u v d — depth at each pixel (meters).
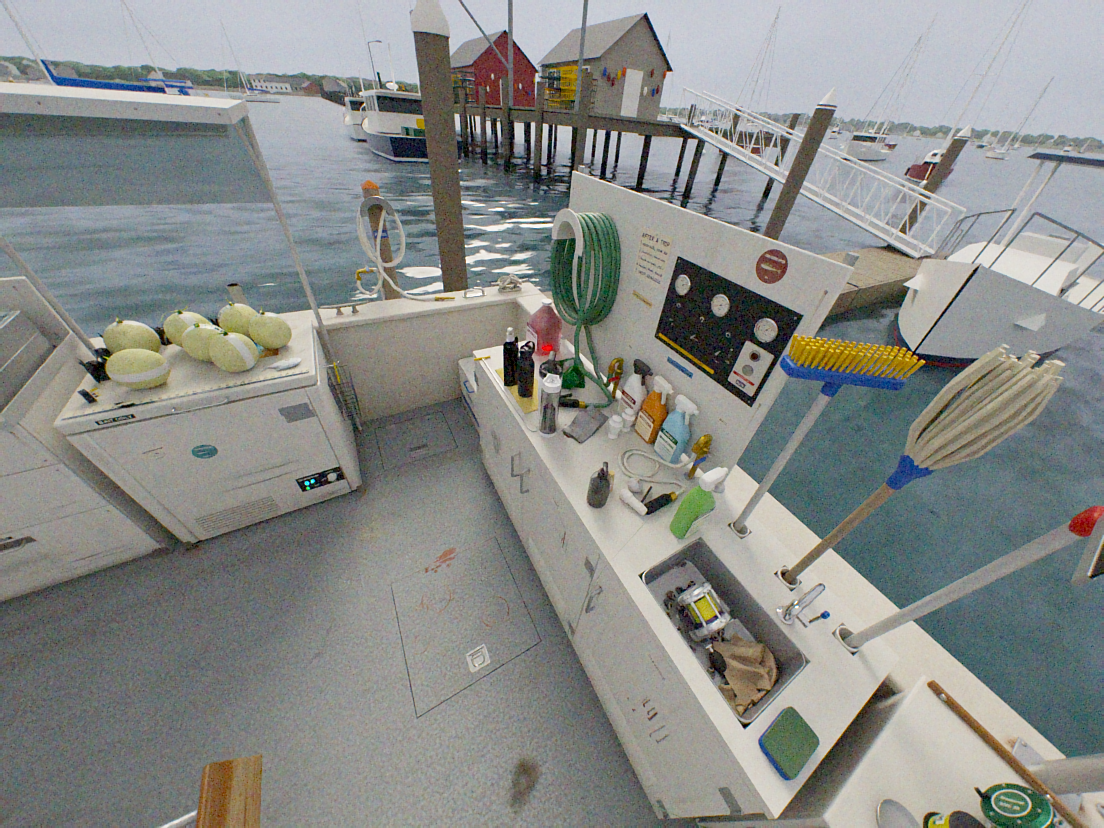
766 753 0.705
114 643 1.407
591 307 1.387
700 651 0.952
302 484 1.821
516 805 1.184
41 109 0.838
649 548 1.036
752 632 0.986
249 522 1.795
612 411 1.495
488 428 1.864
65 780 1.126
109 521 1.458
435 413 2.603
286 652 1.442
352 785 1.183
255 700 1.321
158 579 1.599
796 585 0.984
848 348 0.729
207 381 1.433
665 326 1.217
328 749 1.242
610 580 1.016
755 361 0.945
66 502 1.341
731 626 1.007
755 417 1.007
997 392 0.569
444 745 1.279
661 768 1.032
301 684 1.370
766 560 1.040
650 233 1.175
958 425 0.616
